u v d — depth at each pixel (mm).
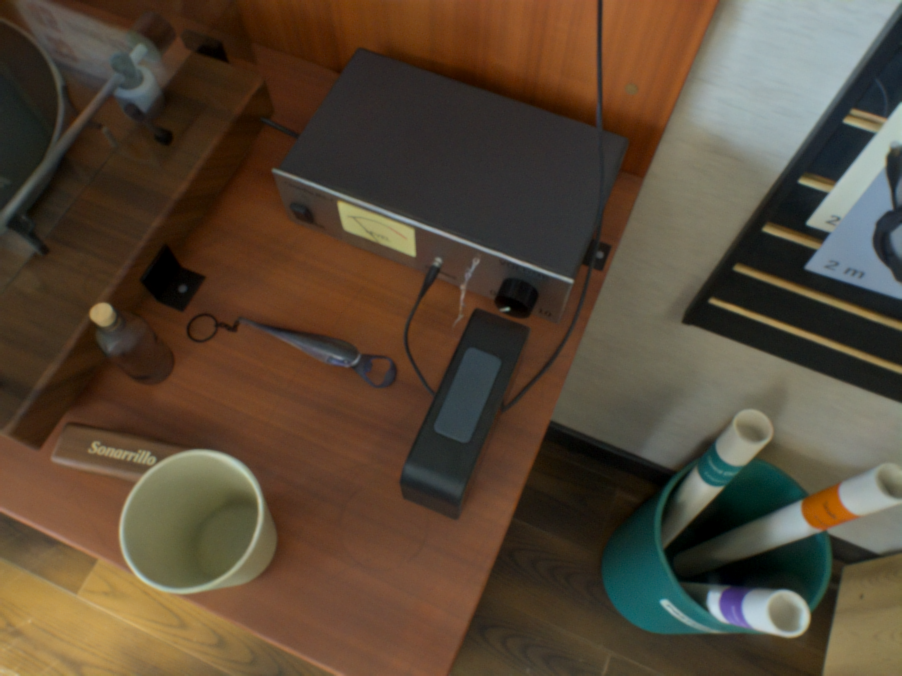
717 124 625
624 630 1357
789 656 1343
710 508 1293
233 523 542
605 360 1108
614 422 1310
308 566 535
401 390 594
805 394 953
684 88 606
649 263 843
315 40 713
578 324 622
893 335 744
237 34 755
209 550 533
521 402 591
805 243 682
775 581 1135
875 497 846
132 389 591
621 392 1185
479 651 1338
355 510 553
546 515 1445
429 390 590
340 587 529
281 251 648
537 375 598
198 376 596
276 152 694
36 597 1365
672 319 928
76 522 546
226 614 520
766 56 550
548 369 604
